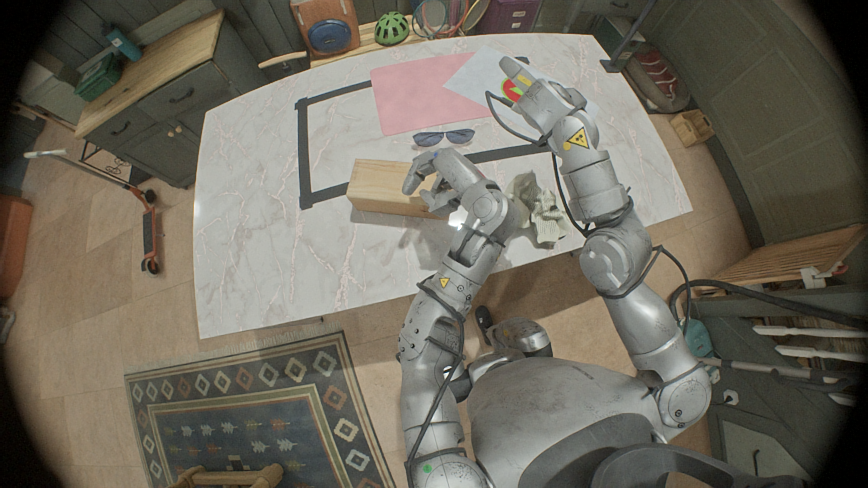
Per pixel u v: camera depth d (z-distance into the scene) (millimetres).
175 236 1392
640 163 631
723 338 1016
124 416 1105
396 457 1150
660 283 1341
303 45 1220
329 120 648
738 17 959
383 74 681
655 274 1353
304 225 586
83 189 1497
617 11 1032
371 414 1201
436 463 210
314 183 609
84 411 1081
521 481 185
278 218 590
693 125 1615
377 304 1321
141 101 733
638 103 683
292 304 548
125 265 1344
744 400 878
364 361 1260
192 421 1135
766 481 65
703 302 1134
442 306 315
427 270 566
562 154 254
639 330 230
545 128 259
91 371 1156
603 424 196
